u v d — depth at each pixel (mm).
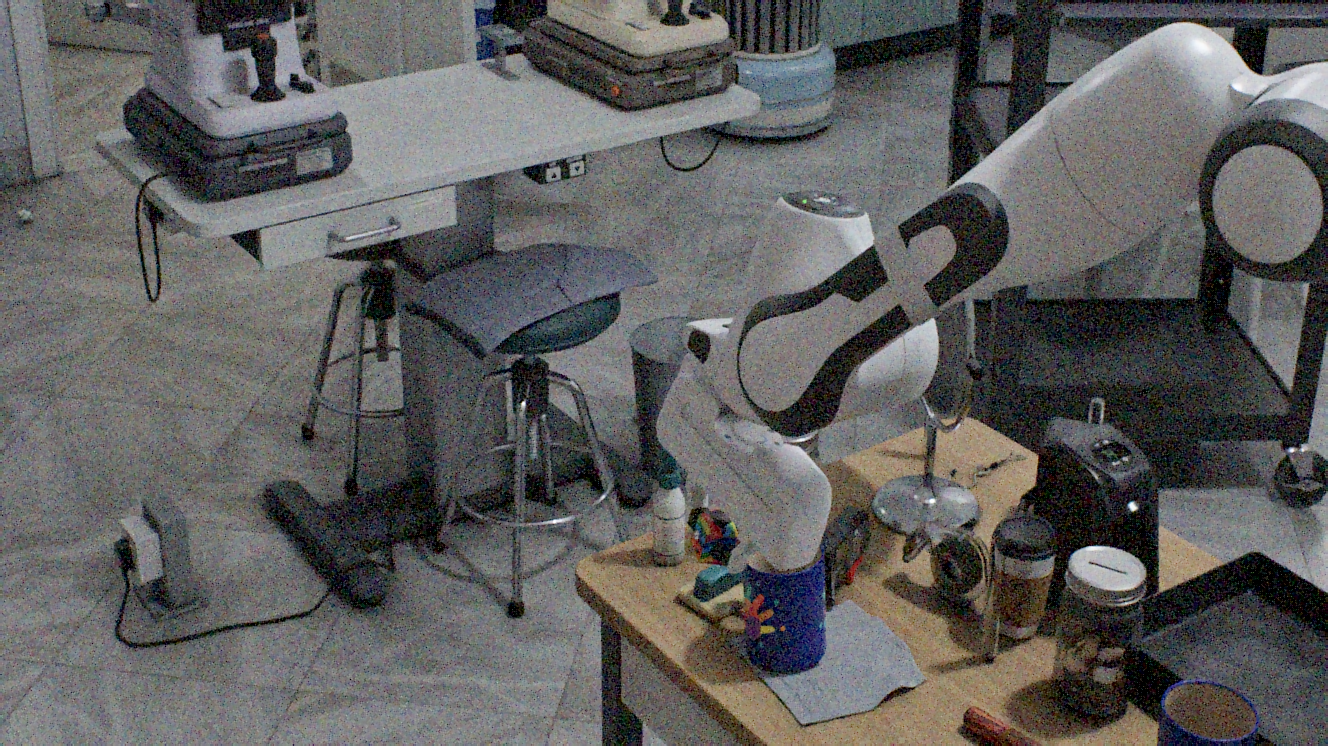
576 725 2792
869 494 1934
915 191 5048
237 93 2716
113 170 5098
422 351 3186
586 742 2754
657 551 1792
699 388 1475
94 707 2814
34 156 4991
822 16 5931
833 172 5184
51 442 3609
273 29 2749
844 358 1218
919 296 1174
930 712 1581
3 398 3784
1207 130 1079
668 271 4482
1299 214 984
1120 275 4507
